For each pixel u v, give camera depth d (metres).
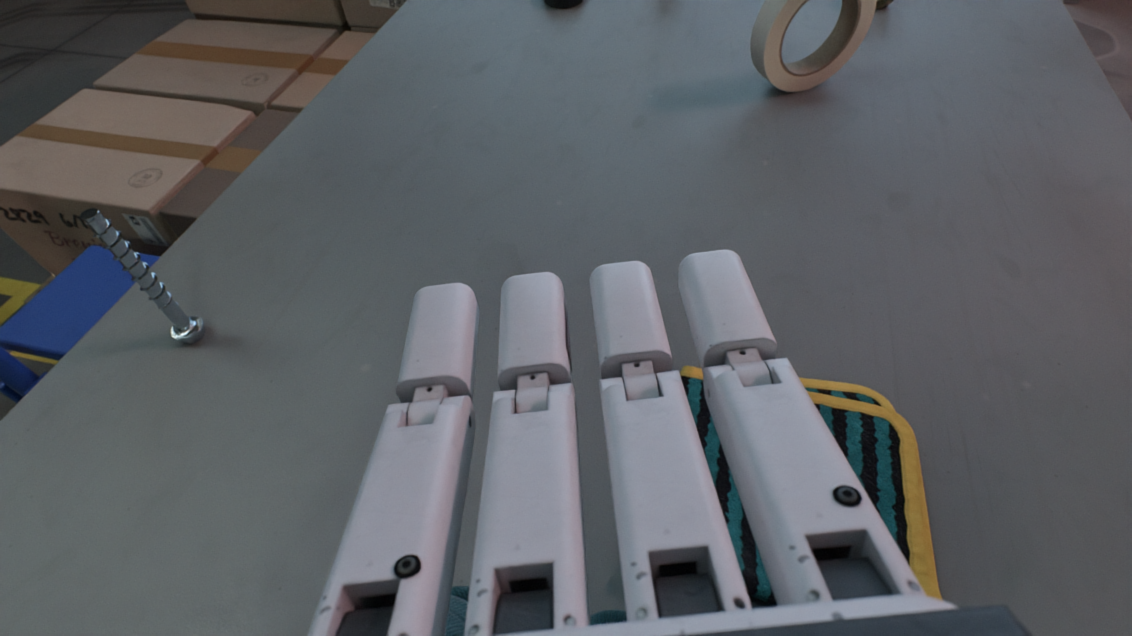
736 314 0.117
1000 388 0.367
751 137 0.543
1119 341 0.385
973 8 0.681
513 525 0.084
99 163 1.211
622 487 0.088
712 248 0.454
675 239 0.462
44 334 0.962
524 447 0.096
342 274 0.453
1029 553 0.305
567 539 0.081
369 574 0.080
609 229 0.473
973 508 0.321
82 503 0.344
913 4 0.694
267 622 0.299
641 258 0.451
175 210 1.104
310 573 0.313
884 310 0.409
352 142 0.565
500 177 0.521
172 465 0.357
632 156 0.533
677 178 0.510
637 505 0.084
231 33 1.561
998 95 0.568
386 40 0.694
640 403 0.102
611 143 0.546
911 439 0.338
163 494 0.345
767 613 0.060
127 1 2.773
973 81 0.586
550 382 0.118
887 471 0.326
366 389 0.385
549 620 0.073
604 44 0.666
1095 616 0.286
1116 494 0.323
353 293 0.440
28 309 0.998
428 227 0.483
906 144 0.526
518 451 0.096
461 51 0.670
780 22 0.523
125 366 0.406
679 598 0.074
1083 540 0.308
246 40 1.533
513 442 0.098
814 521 0.078
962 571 0.301
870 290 0.421
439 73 0.641
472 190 0.511
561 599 0.073
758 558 0.297
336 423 0.370
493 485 0.090
